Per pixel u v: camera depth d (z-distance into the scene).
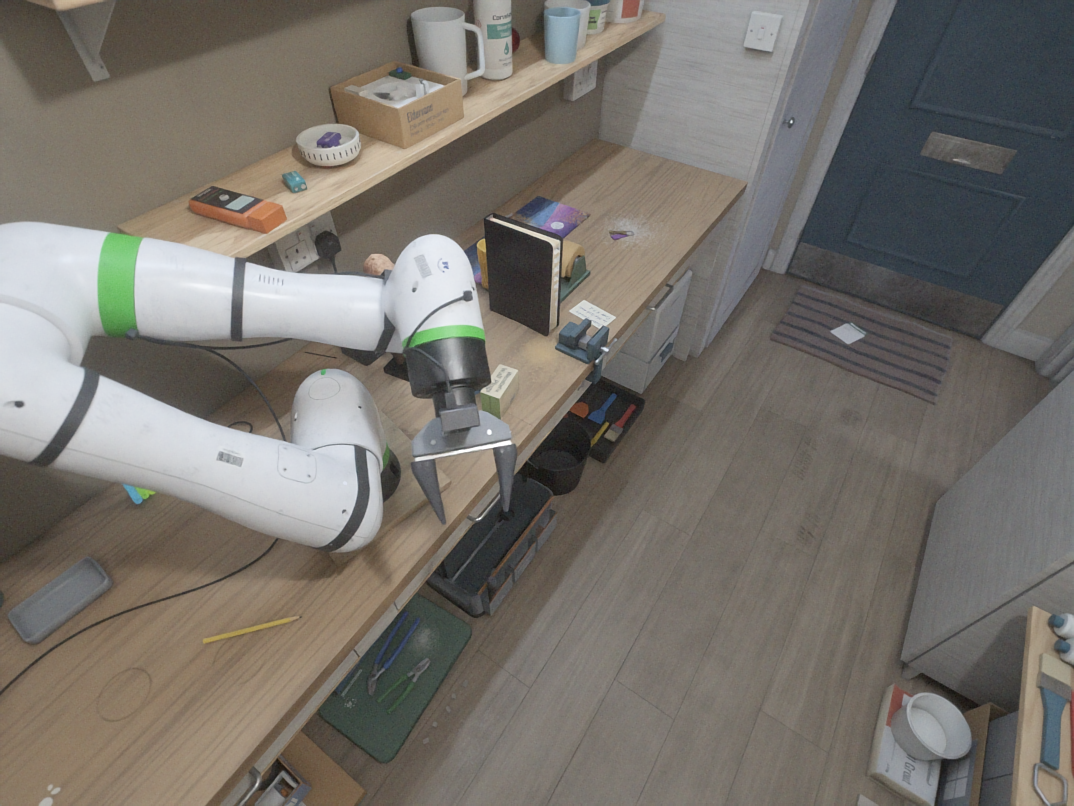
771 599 1.807
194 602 0.930
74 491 1.028
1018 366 2.521
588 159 1.991
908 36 2.107
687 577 1.854
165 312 0.655
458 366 0.651
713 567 1.878
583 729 1.559
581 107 1.936
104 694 0.837
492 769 1.496
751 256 2.565
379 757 1.488
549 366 1.301
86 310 0.615
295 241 1.150
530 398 1.235
